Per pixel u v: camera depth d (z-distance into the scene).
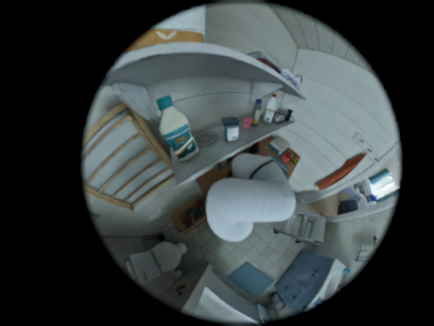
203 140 0.385
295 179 1.376
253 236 1.025
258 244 0.930
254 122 0.524
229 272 0.564
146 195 0.312
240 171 0.201
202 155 0.333
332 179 0.665
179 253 0.467
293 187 1.504
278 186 0.129
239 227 0.124
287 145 1.042
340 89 0.243
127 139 0.134
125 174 0.166
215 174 0.773
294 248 0.812
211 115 0.437
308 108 0.658
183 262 0.522
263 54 0.125
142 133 0.177
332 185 0.756
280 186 0.129
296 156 1.018
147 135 0.200
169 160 0.365
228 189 0.113
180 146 0.247
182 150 0.261
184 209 0.811
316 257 0.386
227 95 0.402
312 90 0.492
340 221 0.641
